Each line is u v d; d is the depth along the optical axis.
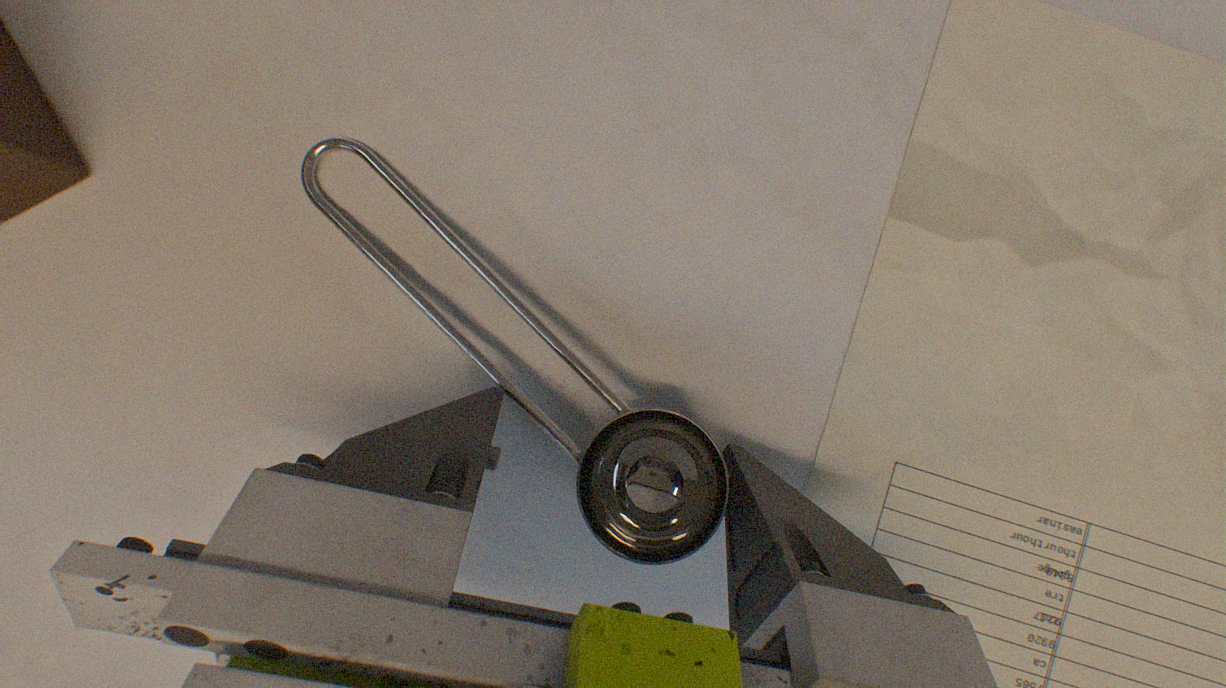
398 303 0.209
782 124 0.216
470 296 0.210
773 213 0.215
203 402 0.205
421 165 0.211
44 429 0.203
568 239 0.212
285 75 0.210
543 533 0.208
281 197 0.209
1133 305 0.218
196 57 0.209
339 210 0.209
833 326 0.214
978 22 0.220
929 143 0.218
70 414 0.203
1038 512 0.214
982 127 0.219
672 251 0.213
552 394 0.210
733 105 0.216
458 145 0.212
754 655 0.138
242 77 0.210
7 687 0.199
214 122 0.209
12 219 0.205
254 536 0.111
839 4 0.219
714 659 0.106
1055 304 0.217
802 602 0.134
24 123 0.187
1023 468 0.214
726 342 0.213
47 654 0.200
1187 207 0.220
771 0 0.218
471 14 0.214
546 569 0.207
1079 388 0.216
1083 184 0.219
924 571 0.212
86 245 0.205
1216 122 0.222
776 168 0.216
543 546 0.208
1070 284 0.218
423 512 0.124
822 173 0.216
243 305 0.207
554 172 0.213
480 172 0.212
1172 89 0.222
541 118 0.213
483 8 0.214
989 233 0.217
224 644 0.100
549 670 0.107
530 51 0.214
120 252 0.206
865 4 0.219
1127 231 0.219
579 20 0.215
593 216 0.212
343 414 0.207
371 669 0.103
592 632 0.104
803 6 0.218
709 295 0.213
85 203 0.206
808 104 0.217
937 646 0.135
